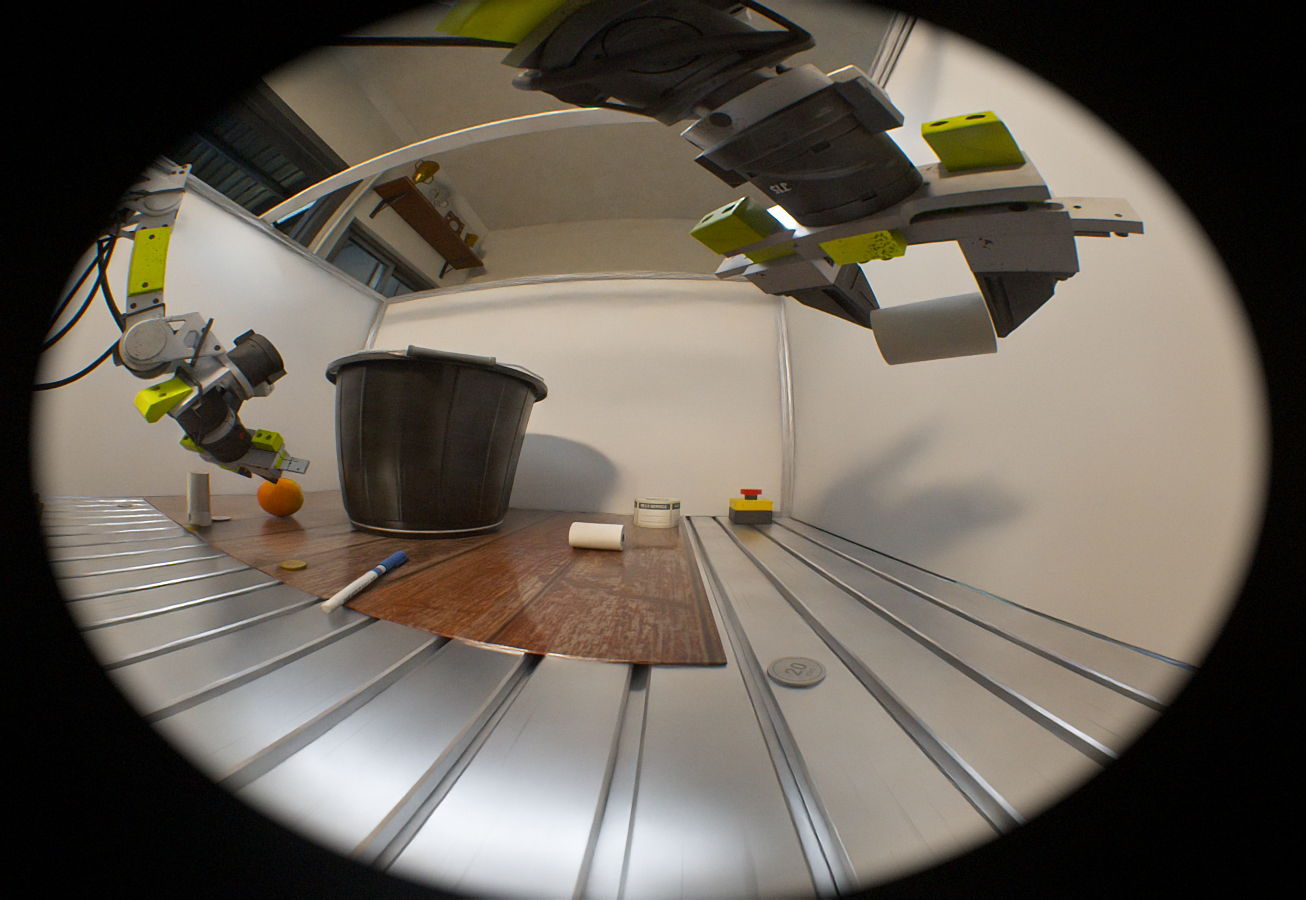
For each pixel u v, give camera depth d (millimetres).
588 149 981
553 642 156
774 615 202
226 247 251
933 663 107
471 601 200
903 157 54
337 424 340
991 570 181
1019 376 170
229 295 319
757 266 151
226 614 84
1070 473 126
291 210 303
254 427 465
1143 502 67
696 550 406
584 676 126
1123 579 66
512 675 121
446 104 527
